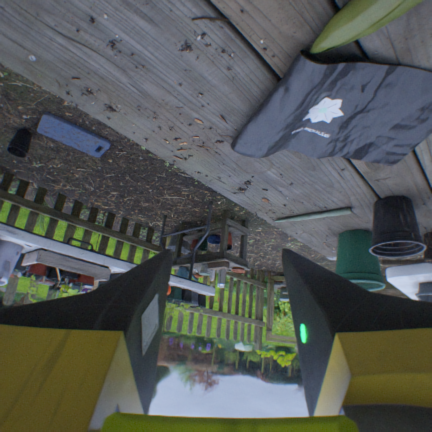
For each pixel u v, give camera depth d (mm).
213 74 320
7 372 59
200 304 2185
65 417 51
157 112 384
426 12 233
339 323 71
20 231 1375
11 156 2186
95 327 73
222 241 2510
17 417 51
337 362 64
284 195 547
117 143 1884
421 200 502
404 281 1243
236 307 3917
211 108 366
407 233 461
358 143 389
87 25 279
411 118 331
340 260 645
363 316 72
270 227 2872
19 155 1887
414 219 479
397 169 432
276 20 255
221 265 2430
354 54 274
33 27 283
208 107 365
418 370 55
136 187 2416
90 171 2265
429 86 287
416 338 62
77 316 77
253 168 477
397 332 64
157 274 103
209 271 2571
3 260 1385
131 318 75
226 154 450
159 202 2637
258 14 253
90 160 2117
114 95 365
